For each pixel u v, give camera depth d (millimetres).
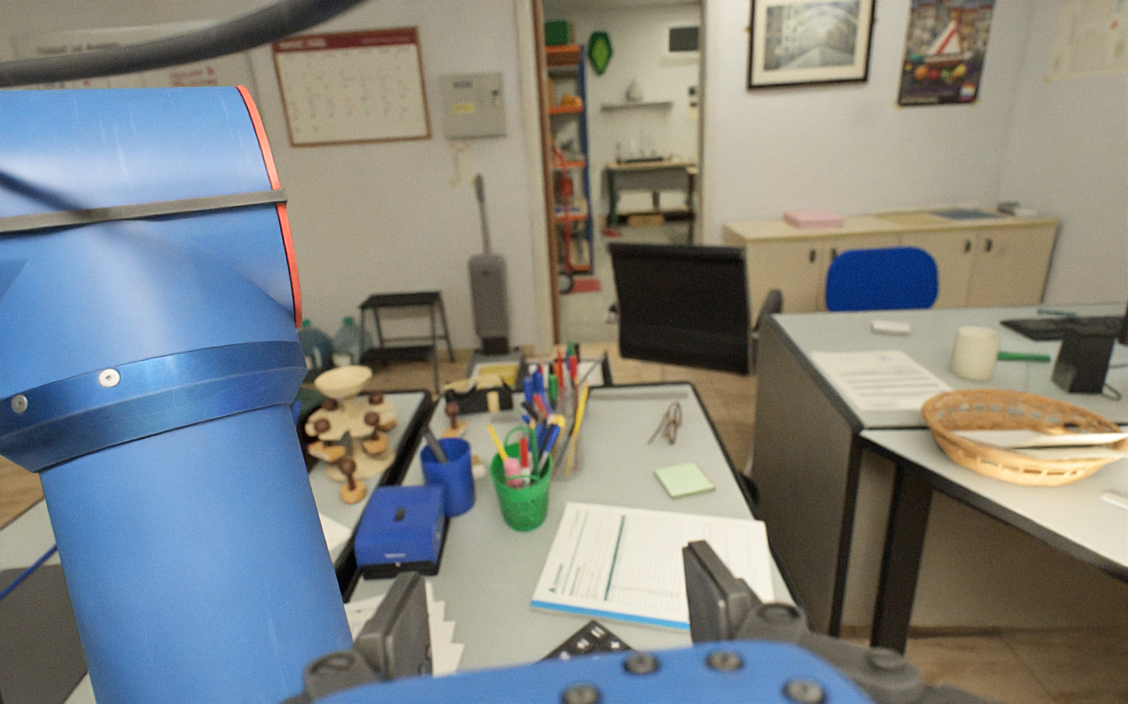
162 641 203
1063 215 2782
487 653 682
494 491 985
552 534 873
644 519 879
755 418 1858
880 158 3142
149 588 205
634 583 761
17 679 680
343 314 3453
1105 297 2585
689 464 1012
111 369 200
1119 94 2472
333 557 853
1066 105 2735
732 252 1824
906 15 2917
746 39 2957
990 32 2939
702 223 3262
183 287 216
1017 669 1420
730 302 1982
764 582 750
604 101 7493
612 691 92
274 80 3035
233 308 229
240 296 233
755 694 88
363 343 3133
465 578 798
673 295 2062
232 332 226
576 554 819
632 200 7497
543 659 647
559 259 5109
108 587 204
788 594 738
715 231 3276
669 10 7148
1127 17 2419
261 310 242
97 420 200
